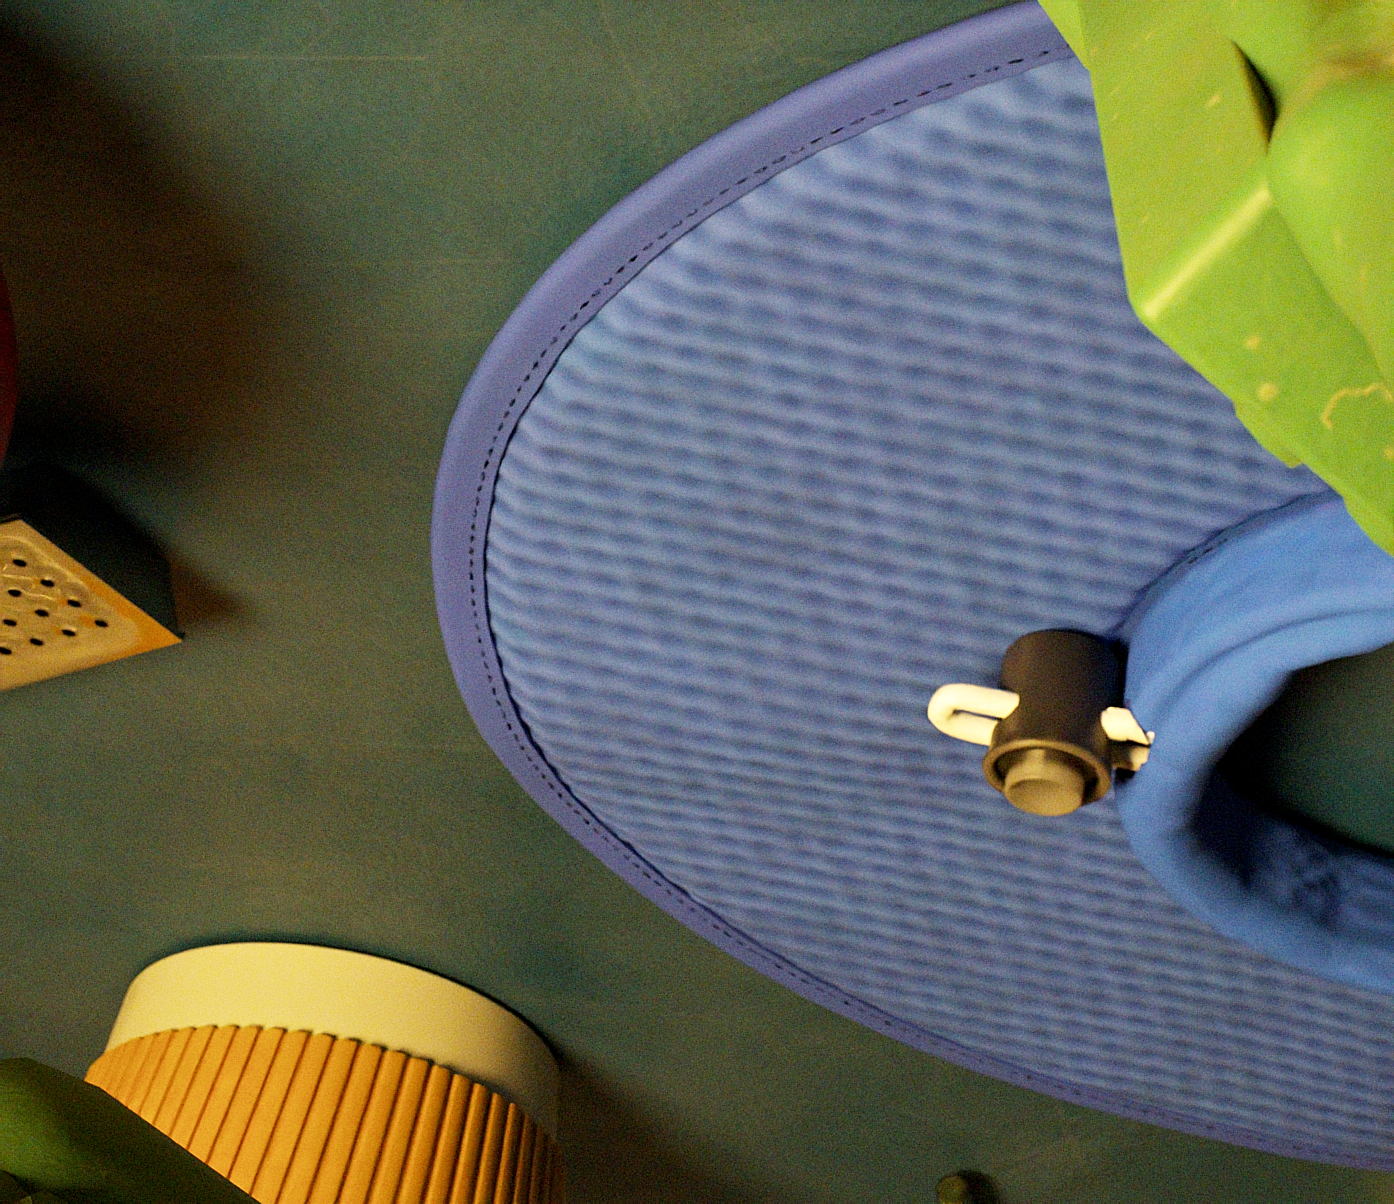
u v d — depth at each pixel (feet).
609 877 1.767
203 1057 1.833
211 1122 1.801
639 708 1.568
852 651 1.514
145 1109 1.824
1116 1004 1.757
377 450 1.481
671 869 1.702
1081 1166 1.978
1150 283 0.314
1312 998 1.723
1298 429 0.317
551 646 1.541
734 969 1.832
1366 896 1.607
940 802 1.611
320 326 1.414
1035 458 1.382
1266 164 0.308
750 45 1.240
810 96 1.232
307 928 1.861
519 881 1.783
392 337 1.414
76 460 1.519
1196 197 0.317
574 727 1.588
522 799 1.712
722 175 1.272
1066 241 1.268
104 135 1.330
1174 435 1.356
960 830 1.632
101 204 1.366
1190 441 1.358
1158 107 0.345
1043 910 1.686
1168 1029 1.773
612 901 1.787
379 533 1.534
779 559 1.466
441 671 1.623
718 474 1.421
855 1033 1.875
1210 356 0.314
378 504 1.515
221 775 1.734
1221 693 1.421
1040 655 1.469
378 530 1.532
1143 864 1.542
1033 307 1.303
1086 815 1.607
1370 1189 1.955
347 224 1.356
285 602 1.592
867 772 1.590
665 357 1.361
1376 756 1.575
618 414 1.397
